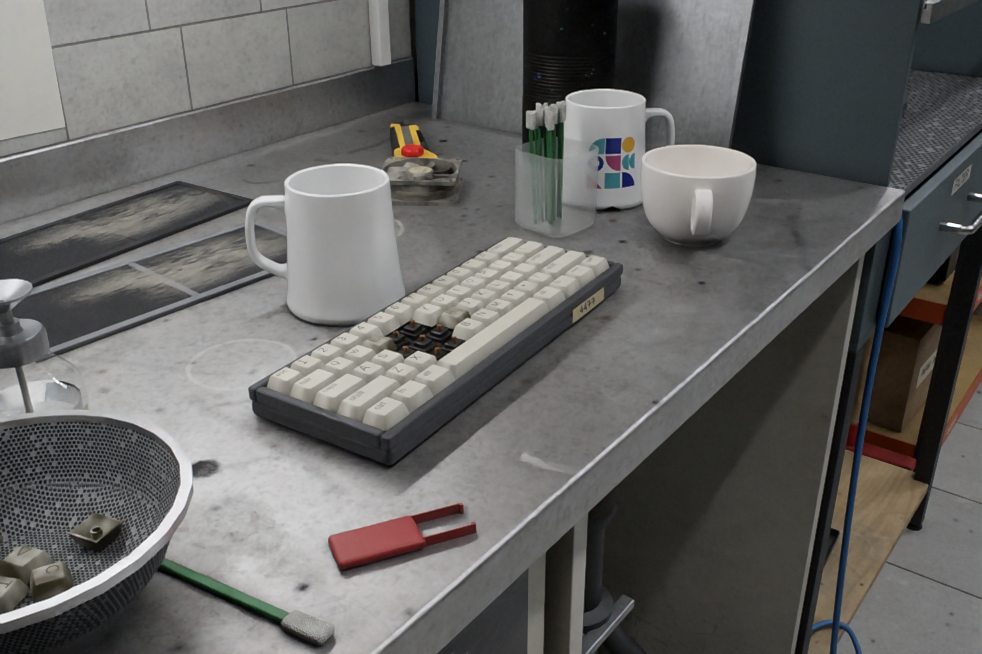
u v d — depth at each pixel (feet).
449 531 1.656
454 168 3.325
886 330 6.589
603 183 3.092
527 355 2.207
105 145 3.280
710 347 2.288
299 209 2.311
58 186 3.183
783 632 4.237
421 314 2.255
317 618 1.470
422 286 2.427
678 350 2.276
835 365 3.635
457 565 1.606
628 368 2.200
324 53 3.982
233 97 3.675
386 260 2.401
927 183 3.788
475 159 3.650
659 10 3.498
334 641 1.455
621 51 3.619
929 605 5.724
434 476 1.831
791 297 2.587
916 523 6.314
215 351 2.287
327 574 1.588
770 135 3.548
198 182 3.425
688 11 3.435
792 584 4.116
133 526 1.595
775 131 3.531
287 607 1.520
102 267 2.744
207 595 1.546
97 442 1.658
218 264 2.736
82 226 3.015
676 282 2.625
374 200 2.323
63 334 2.352
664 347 2.290
